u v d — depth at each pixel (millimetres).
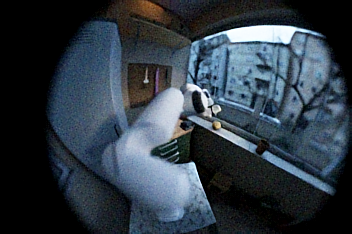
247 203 536
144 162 89
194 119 991
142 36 264
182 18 344
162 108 157
